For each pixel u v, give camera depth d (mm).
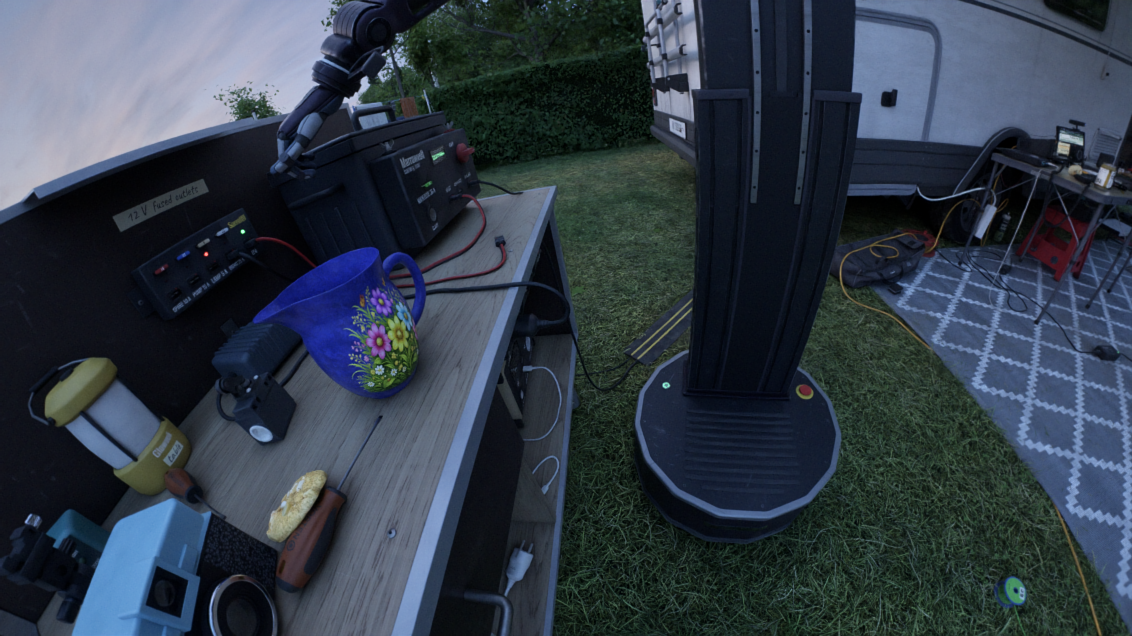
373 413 267
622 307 1563
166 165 274
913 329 1032
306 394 302
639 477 811
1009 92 789
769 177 460
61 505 119
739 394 756
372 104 2700
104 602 52
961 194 1153
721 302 625
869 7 821
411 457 225
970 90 868
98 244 196
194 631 73
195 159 317
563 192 3311
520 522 562
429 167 520
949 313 1024
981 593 326
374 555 163
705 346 702
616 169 3814
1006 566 333
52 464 122
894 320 1087
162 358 273
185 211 311
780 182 458
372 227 478
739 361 698
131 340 235
